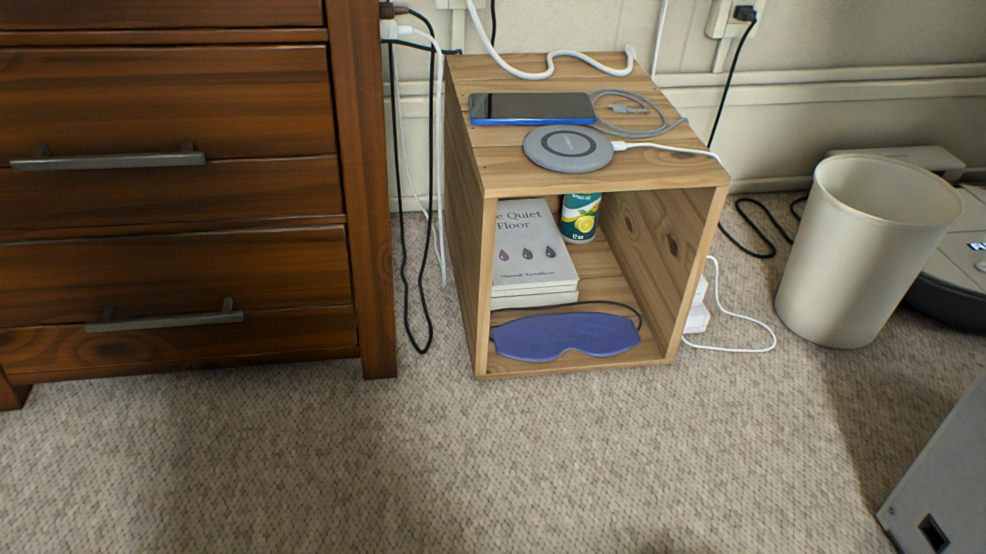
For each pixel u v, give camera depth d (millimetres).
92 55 589
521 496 768
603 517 751
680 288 859
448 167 1034
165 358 817
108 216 688
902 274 870
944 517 657
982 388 606
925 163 1191
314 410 851
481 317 825
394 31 757
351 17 598
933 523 668
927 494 676
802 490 787
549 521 745
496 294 971
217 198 692
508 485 778
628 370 920
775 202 1253
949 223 821
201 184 680
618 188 735
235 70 614
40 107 611
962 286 964
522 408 864
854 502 777
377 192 713
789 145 1220
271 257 747
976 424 615
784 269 1101
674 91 1114
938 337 991
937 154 1217
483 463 799
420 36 1018
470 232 838
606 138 784
